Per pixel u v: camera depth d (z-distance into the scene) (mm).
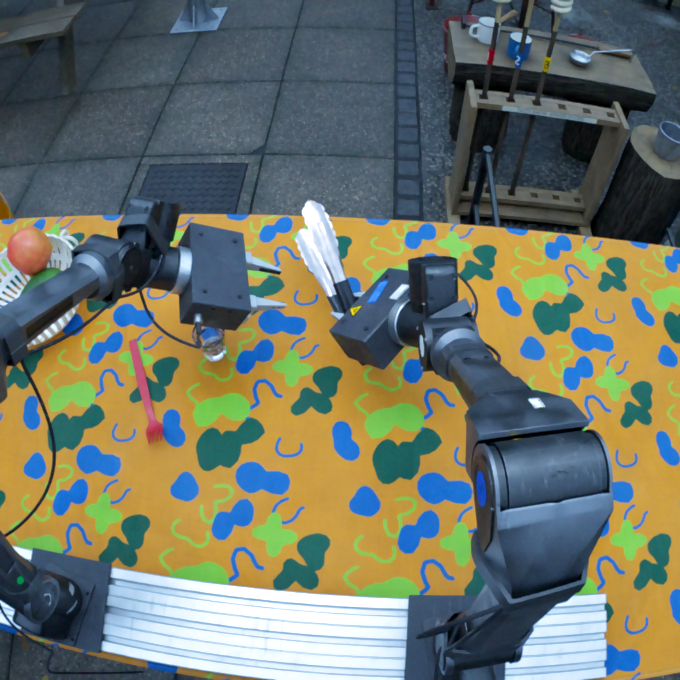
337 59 2477
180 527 776
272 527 778
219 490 803
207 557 755
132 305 958
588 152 2097
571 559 348
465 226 1037
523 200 1897
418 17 2696
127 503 791
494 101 1566
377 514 786
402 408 864
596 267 994
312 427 851
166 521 779
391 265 993
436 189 2050
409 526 777
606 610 705
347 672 650
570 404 395
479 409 400
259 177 2085
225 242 757
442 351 562
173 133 2232
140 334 930
